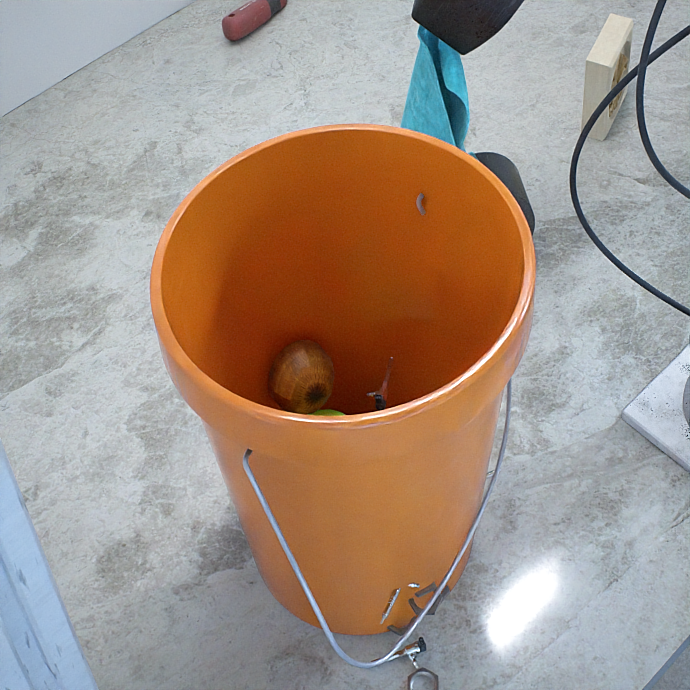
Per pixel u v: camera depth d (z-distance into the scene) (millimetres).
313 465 749
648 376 1074
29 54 1384
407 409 708
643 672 889
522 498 1001
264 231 910
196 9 1511
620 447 1026
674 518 975
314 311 971
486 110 1335
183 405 1094
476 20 1033
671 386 1050
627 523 976
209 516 1013
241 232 896
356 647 924
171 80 1416
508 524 985
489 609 936
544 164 1269
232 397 724
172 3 1499
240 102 1377
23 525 317
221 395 726
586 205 1224
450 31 1051
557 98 1340
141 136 1351
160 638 941
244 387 956
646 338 1103
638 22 1427
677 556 951
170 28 1488
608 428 1040
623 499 991
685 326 1108
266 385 980
